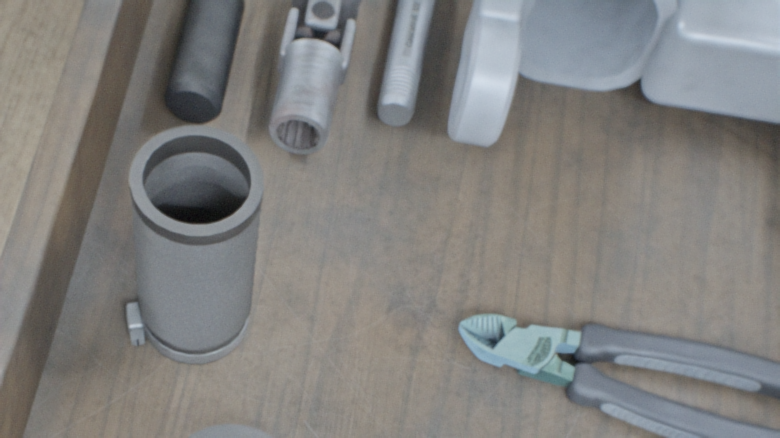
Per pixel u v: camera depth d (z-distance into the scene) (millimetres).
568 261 663
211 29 675
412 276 651
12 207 780
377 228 664
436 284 650
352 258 653
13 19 852
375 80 712
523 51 706
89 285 632
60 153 584
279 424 603
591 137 704
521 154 695
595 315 648
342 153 686
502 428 612
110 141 667
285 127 678
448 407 615
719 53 655
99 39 618
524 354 617
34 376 586
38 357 587
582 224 675
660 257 669
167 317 576
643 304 654
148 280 560
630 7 725
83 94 601
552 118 709
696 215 684
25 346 555
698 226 681
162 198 562
